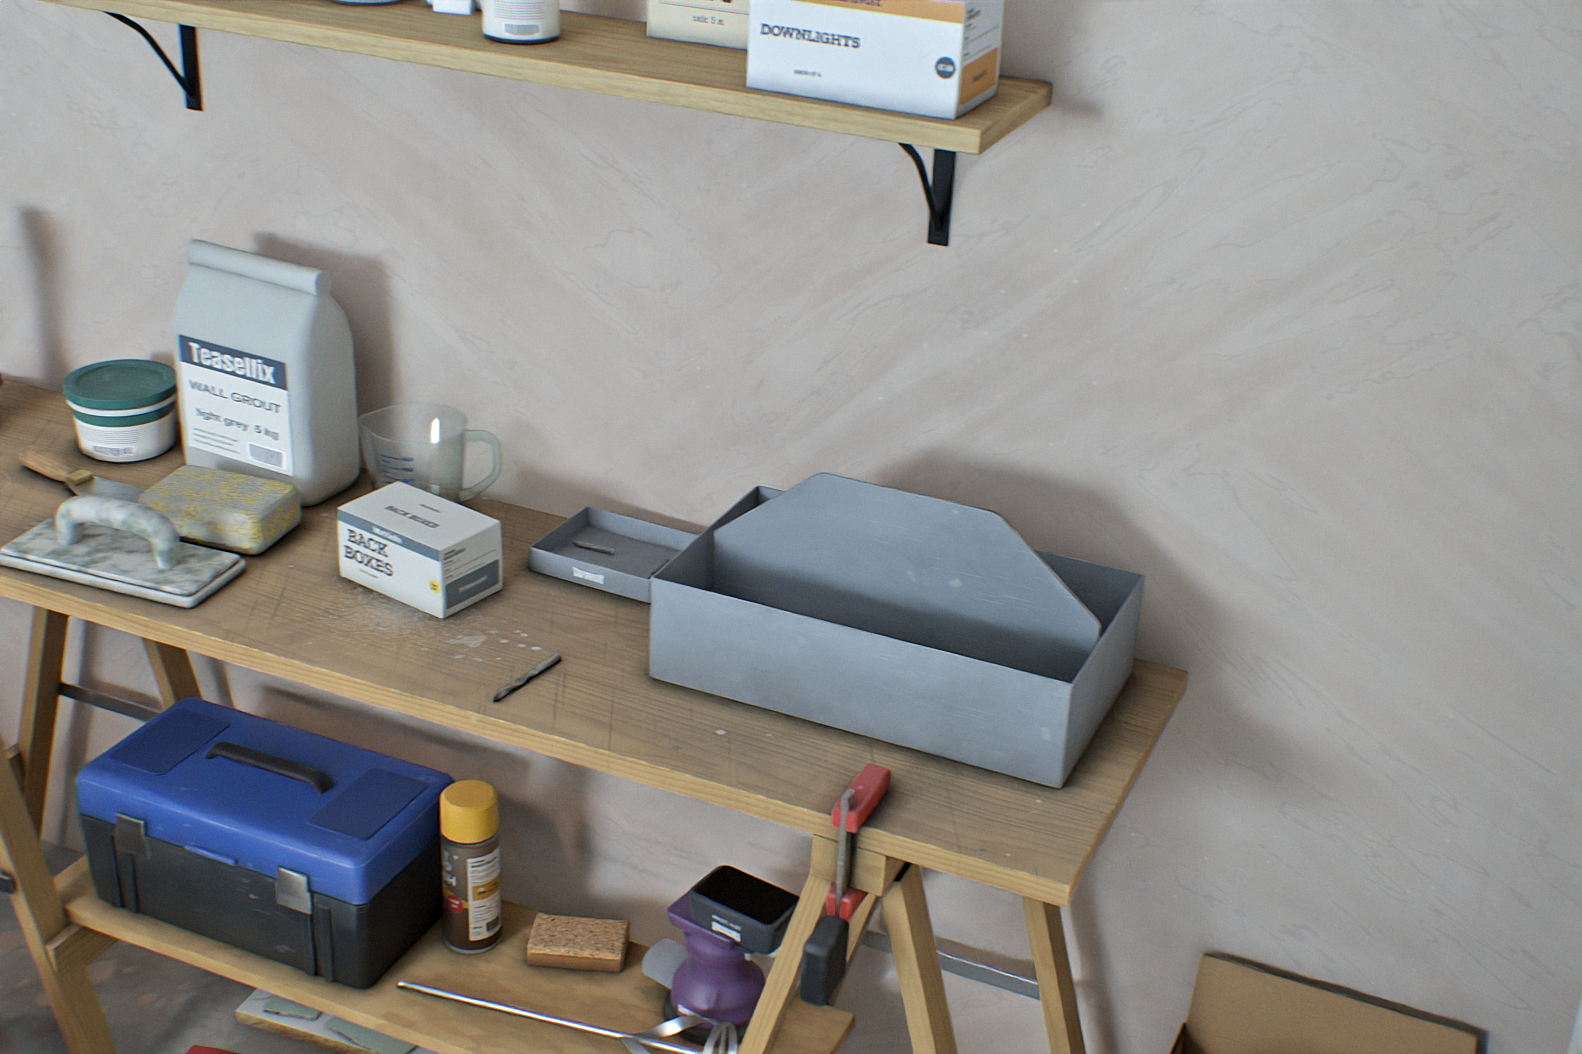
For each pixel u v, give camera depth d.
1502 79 1.728
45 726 2.730
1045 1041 2.335
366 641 2.020
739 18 1.935
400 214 2.253
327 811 2.292
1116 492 2.027
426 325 2.298
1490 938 2.050
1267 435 1.938
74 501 2.111
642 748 1.867
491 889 2.338
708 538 2.037
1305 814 2.081
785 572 2.010
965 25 1.718
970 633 1.950
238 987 2.670
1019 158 1.932
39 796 2.803
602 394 2.236
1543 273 1.777
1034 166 1.929
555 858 2.540
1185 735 2.103
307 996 2.290
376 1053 2.541
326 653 1.995
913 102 1.758
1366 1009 2.112
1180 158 1.868
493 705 1.923
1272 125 1.822
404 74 2.179
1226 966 2.163
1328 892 2.106
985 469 2.077
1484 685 1.947
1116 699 1.985
